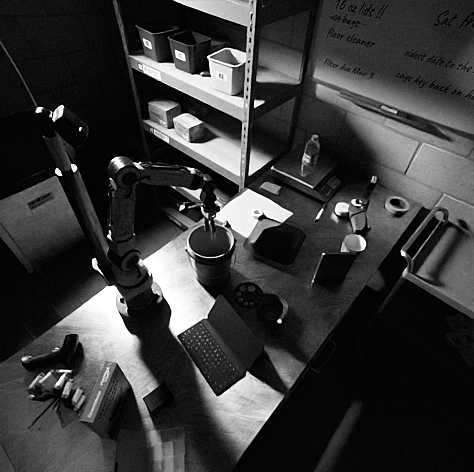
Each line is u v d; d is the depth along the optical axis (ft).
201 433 3.182
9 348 6.598
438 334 5.408
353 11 4.668
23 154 6.036
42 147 6.219
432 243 5.129
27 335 6.778
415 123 4.780
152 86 8.696
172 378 3.505
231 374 3.546
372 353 6.369
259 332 3.897
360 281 4.461
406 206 5.401
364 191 5.733
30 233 6.688
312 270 4.542
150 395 3.227
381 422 6.033
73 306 7.256
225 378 3.516
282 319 3.873
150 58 6.024
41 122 2.371
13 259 8.008
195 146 6.505
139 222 9.026
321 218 5.235
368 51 4.805
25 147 6.057
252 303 4.150
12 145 5.944
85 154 7.675
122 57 8.832
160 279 4.321
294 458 5.596
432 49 4.344
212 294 4.207
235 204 5.350
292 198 5.522
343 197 5.600
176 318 3.964
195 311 4.037
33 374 3.470
